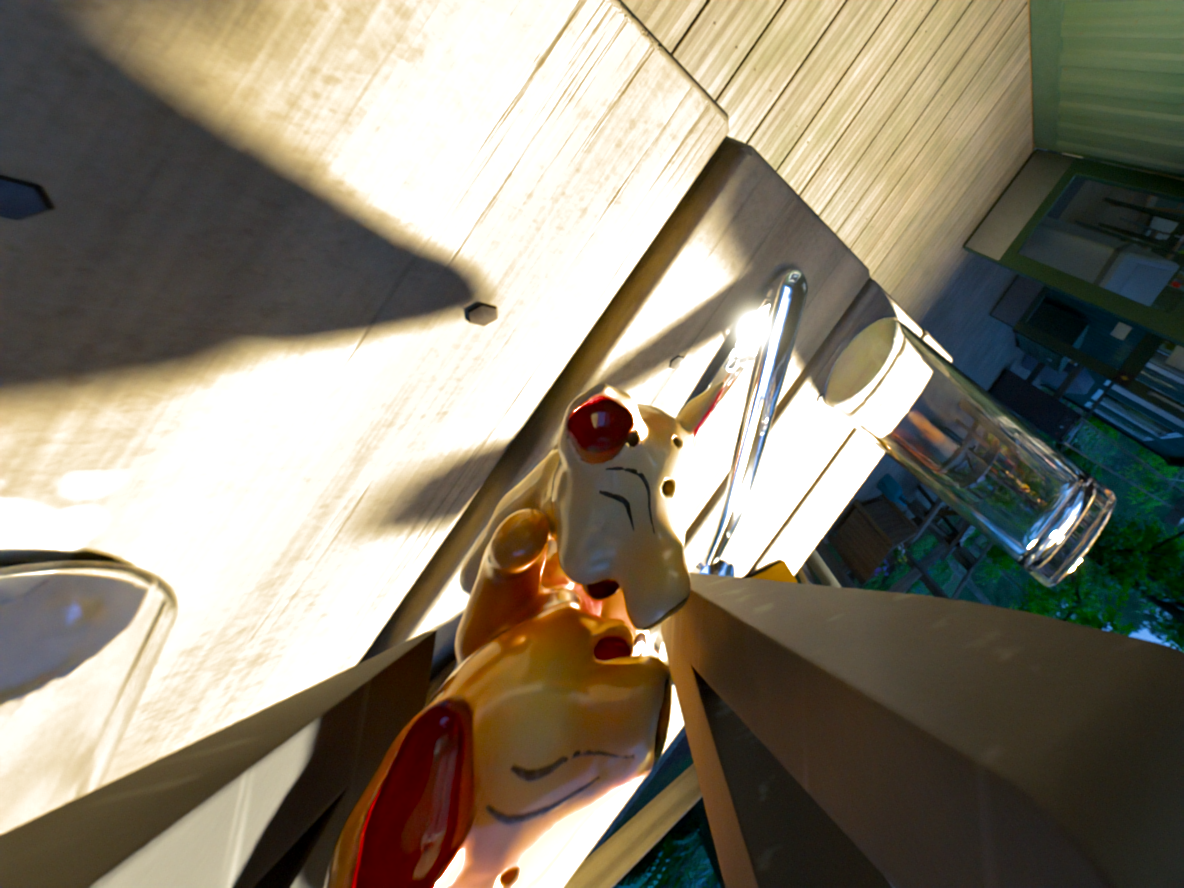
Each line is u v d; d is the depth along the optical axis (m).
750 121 0.984
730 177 0.141
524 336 0.119
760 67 0.931
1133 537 9.882
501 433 0.130
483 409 0.122
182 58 0.062
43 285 0.064
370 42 0.074
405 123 0.082
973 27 1.369
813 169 1.206
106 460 0.078
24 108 0.057
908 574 3.887
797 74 1.006
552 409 0.146
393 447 0.111
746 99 0.948
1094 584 8.787
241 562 0.101
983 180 2.018
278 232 0.078
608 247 0.123
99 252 0.066
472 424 0.122
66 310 0.067
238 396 0.085
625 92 0.105
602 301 0.130
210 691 0.111
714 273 0.156
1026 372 6.972
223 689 0.113
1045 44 1.626
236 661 0.112
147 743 0.107
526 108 0.093
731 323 0.177
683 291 0.150
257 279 0.079
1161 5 1.262
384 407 0.104
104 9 0.057
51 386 0.069
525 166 0.099
